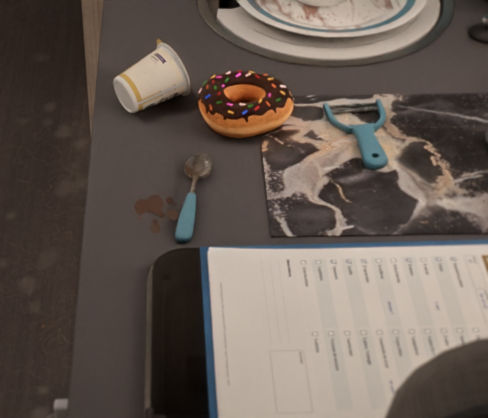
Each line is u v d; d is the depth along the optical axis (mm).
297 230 1162
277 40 1450
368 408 962
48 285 2414
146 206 1195
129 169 1246
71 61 3099
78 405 987
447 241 1129
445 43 1442
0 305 2369
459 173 1232
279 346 1018
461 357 452
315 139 1283
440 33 1458
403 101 1340
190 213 1170
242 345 1019
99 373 1015
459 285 1079
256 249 1117
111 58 1422
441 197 1201
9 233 2546
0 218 2587
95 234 1162
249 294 1070
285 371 994
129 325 1061
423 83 1372
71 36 3201
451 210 1184
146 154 1267
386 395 973
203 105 1291
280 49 1433
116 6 1523
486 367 439
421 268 1097
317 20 1480
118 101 1348
